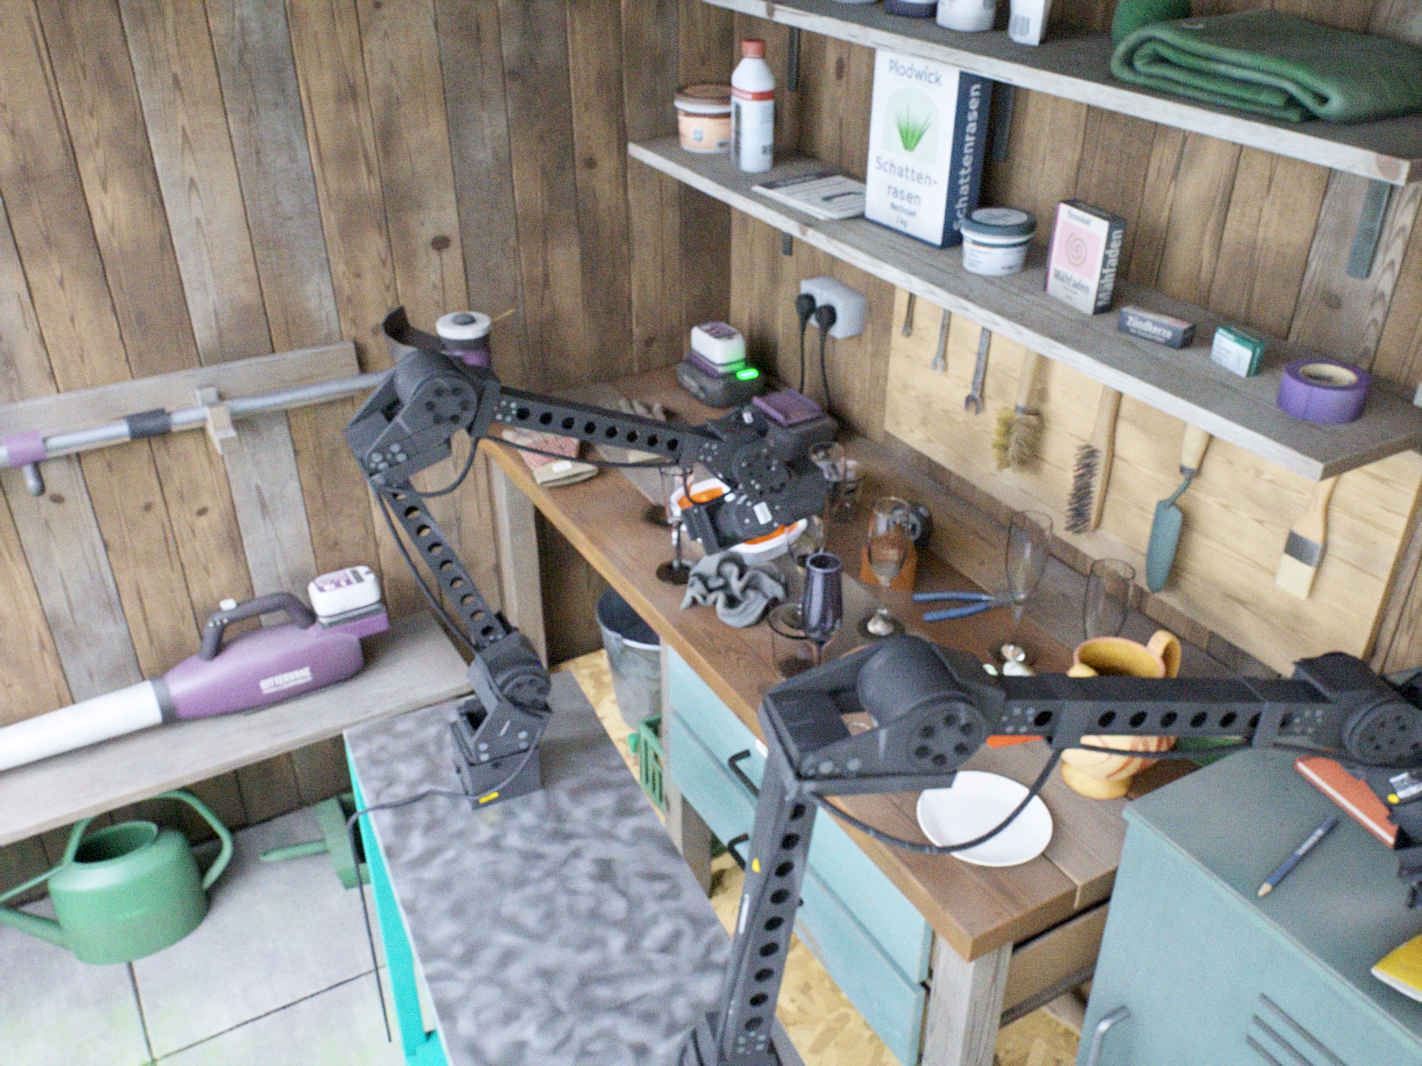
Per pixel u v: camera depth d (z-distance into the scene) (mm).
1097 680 942
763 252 2520
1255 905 1167
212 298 2147
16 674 2272
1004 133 1847
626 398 2519
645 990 1309
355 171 2171
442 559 1377
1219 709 956
